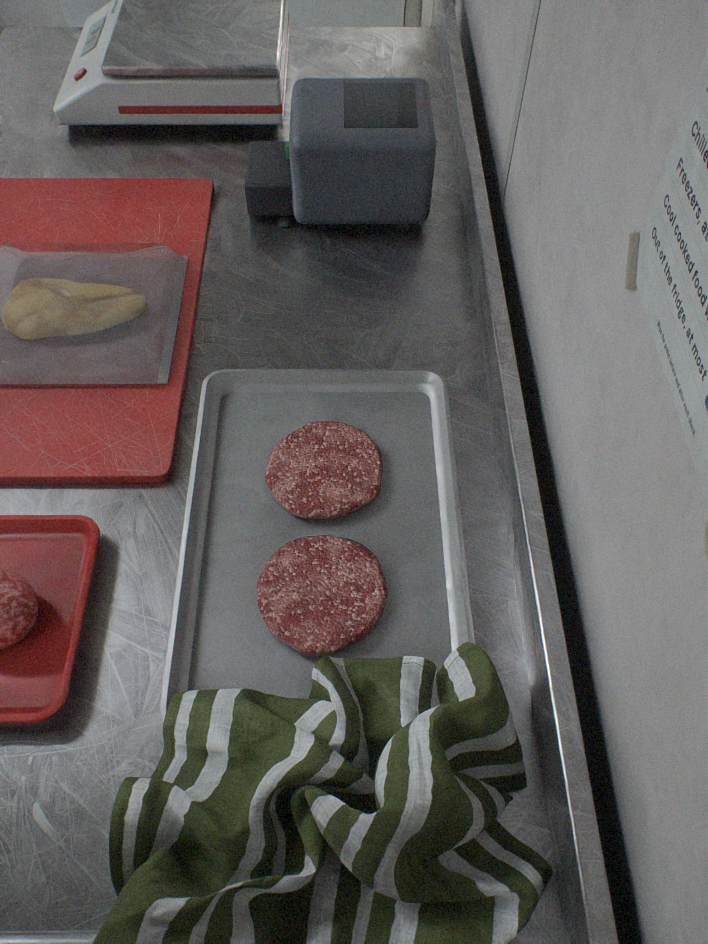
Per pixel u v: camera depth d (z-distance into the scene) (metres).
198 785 0.566
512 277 0.860
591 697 0.591
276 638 0.646
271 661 0.635
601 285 0.564
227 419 0.778
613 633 0.542
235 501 0.723
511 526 0.688
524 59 0.793
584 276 0.603
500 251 0.924
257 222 0.955
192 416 0.782
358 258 0.918
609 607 0.550
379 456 0.737
